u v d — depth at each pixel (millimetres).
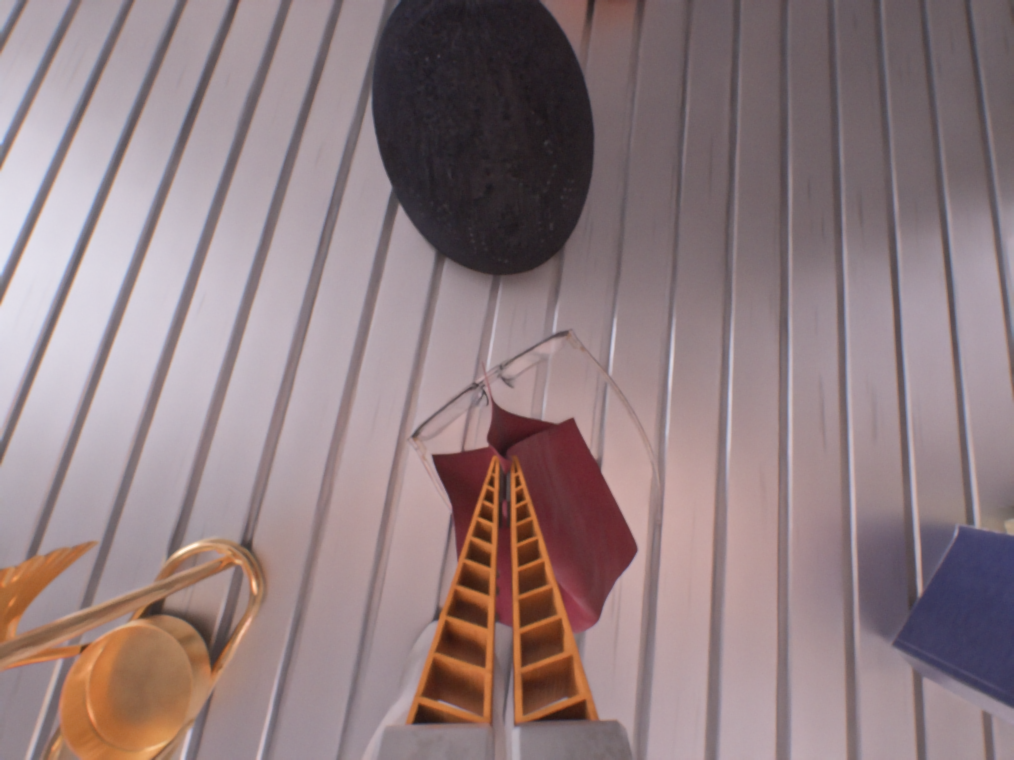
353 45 342
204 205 307
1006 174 336
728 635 257
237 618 250
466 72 194
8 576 160
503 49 192
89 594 255
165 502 263
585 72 358
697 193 323
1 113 318
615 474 275
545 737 75
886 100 351
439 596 264
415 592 256
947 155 338
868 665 256
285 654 250
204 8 345
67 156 312
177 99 326
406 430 289
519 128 206
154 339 285
